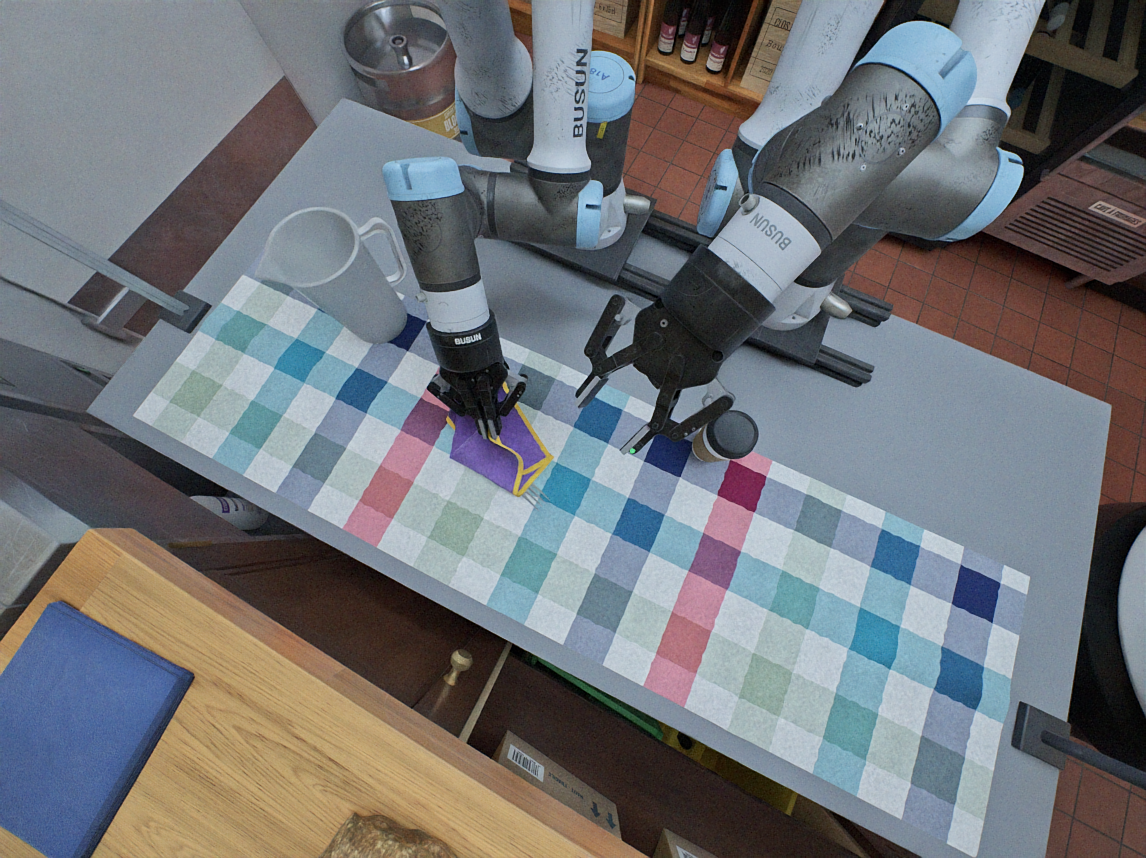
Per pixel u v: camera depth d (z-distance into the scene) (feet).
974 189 0.857
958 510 1.786
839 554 1.726
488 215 1.202
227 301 2.010
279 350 1.931
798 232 0.730
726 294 0.794
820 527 1.752
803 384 1.931
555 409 1.879
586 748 2.217
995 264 4.859
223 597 1.188
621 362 1.013
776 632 1.640
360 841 0.871
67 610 1.076
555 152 1.073
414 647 1.712
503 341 1.965
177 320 1.948
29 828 0.945
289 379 1.905
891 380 1.940
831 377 1.941
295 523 1.750
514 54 1.222
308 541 2.159
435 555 1.713
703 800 2.159
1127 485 4.187
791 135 0.809
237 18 3.214
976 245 4.926
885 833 1.483
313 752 1.023
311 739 1.030
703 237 2.039
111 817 0.973
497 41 1.123
